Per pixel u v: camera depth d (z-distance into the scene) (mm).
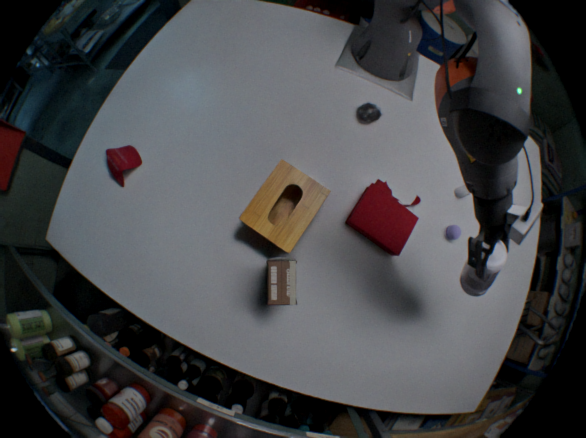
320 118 700
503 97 161
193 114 701
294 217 563
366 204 619
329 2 1577
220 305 619
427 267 638
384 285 631
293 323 614
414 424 693
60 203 655
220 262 636
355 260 641
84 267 624
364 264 639
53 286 916
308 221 562
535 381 706
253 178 671
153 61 740
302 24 768
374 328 612
